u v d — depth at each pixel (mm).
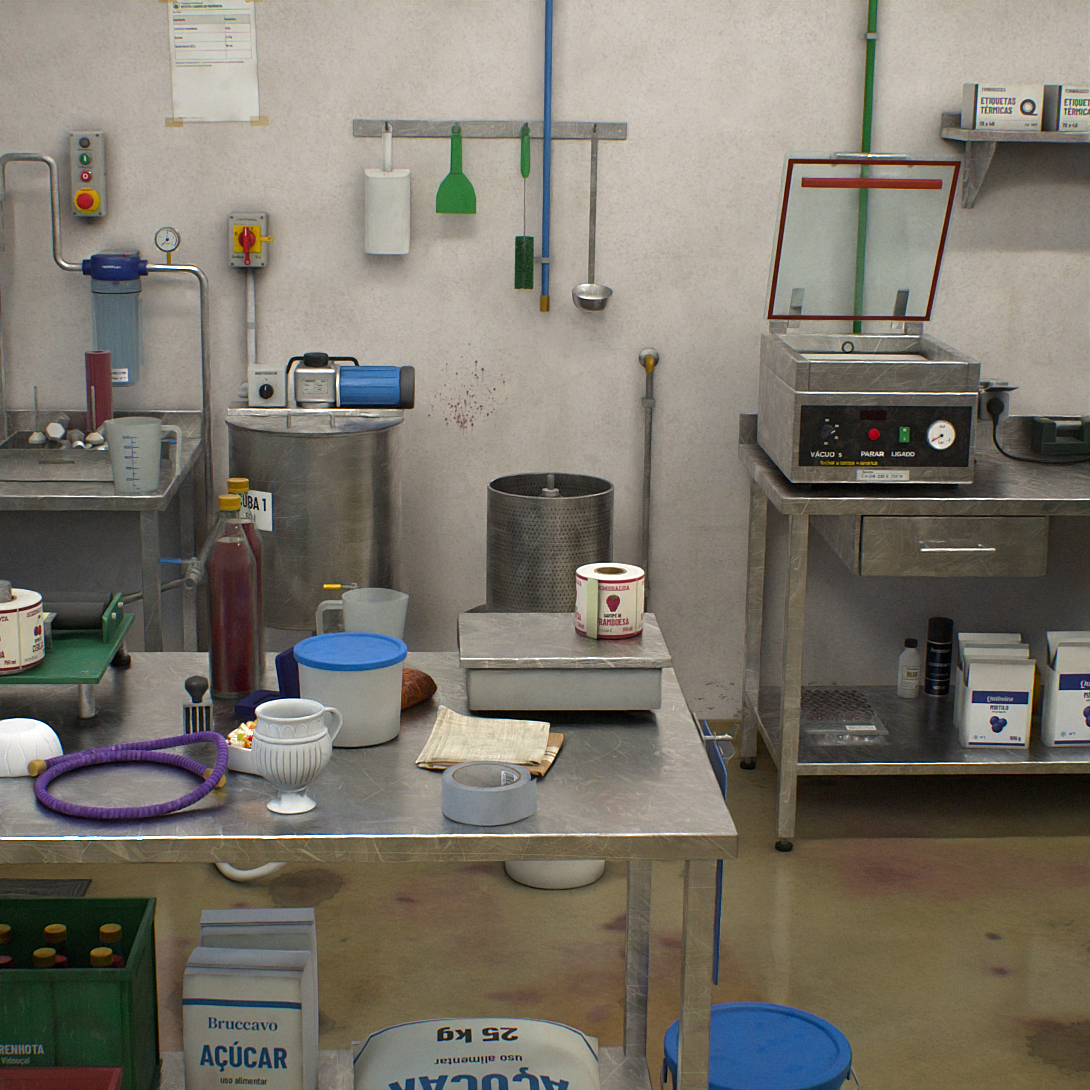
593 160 4809
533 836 2347
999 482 4558
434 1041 2949
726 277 4957
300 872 4430
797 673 4487
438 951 4040
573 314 4959
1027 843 4657
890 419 4386
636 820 2396
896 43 4842
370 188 4755
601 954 4037
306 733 2371
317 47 4773
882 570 4421
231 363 4943
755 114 4865
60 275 4869
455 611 5125
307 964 2884
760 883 4406
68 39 4738
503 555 4582
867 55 4812
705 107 4855
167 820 2373
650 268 4942
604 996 3852
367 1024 3724
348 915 4207
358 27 4767
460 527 5073
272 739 2364
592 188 4830
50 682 2684
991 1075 3562
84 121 4785
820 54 4839
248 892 4317
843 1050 3073
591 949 4060
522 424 5018
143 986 2988
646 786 2511
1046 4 4838
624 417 5028
